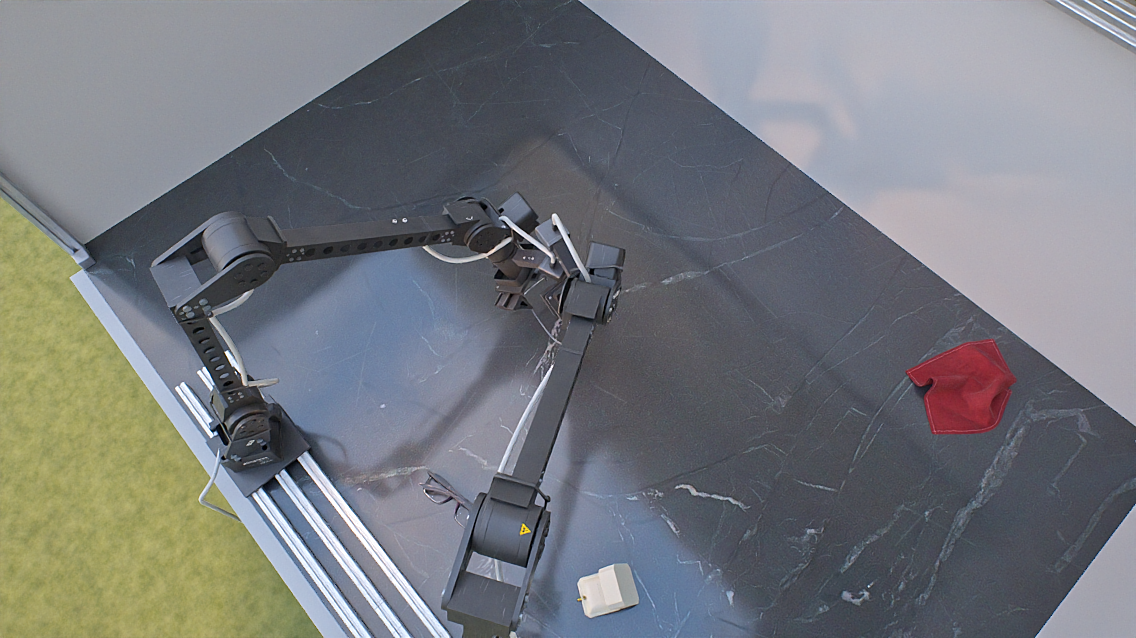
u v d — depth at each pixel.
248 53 1.561
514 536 0.801
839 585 1.280
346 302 1.531
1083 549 1.301
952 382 1.410
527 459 0.887
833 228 1.595
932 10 1.181
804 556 1.302
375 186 1.657
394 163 1.684
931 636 1.243
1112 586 1.165
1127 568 1.172
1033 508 1.333
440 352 1.479
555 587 1.284
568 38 1.846
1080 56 1.054
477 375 1.457
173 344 1.494
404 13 1.784
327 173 1.674
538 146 1.700
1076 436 1.390
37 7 1.225
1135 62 1.005
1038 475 1.359
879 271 1.548
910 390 1.433
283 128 1.732
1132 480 1.353
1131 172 1.102
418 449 1.393
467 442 1.398
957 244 1.450
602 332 1.494
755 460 1.377
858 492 1.349
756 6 1.458
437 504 1.348
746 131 1.713
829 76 1.429
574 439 1.398
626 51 1.825
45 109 1.347
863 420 1.408
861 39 1.319
